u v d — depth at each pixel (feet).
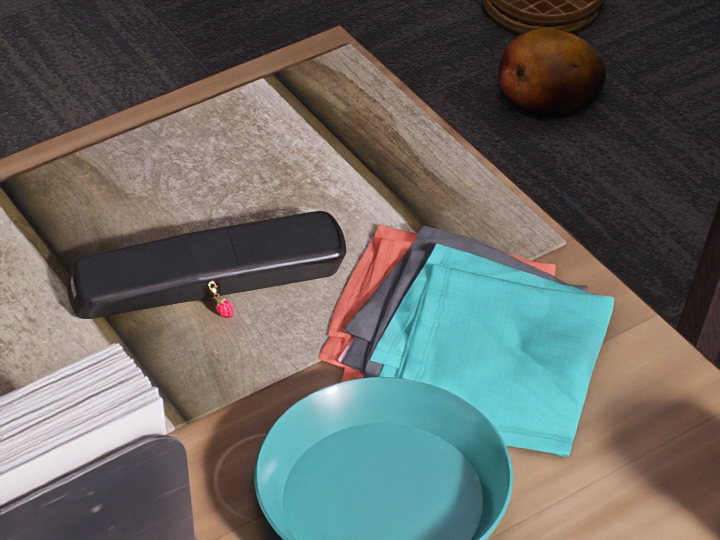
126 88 8.670
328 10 9.118
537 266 4.184
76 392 3.385
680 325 5.218
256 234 4.180
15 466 3.264
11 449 3.291
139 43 8.923
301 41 4.847
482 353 3.955
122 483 3.404
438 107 8.569
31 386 3.399
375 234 4.277
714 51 8.879
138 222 4.321
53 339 4.047
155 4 9.154
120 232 4.297
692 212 8.046
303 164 4.472
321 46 4.831
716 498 3.741
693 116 8.523
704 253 5.056
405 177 4.438
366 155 4.496
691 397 3.940
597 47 8.902
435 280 4.099
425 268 4.136
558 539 3.666
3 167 4.482
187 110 4.621
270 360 4.002
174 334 4.058
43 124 8.478
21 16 9.081
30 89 8.665
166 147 4.518
